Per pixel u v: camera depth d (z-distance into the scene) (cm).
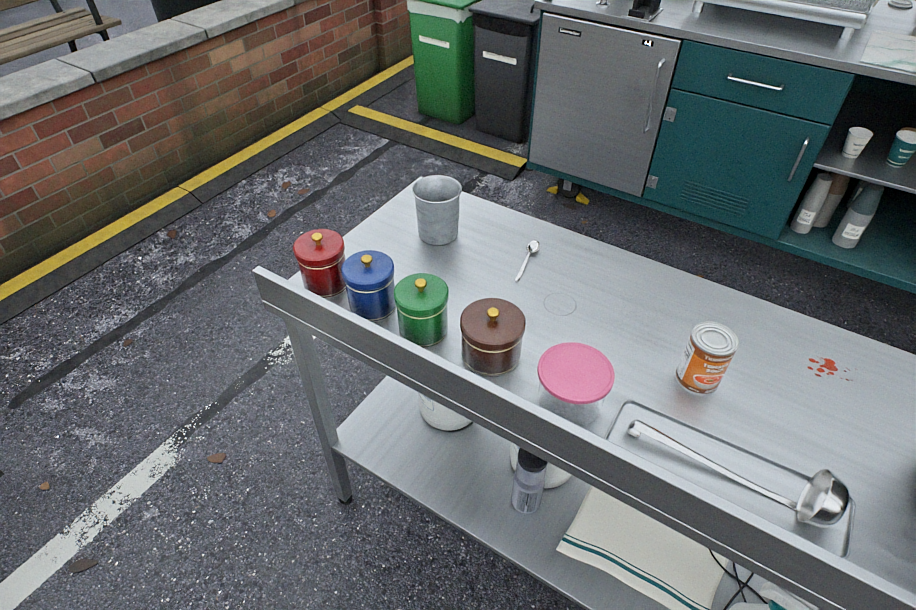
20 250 253.5
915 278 224.9
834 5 201.8
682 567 134.4
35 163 245.3
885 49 197.8
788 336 112.6
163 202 287.8
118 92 262.9
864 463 93.0
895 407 100.7
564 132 264.4
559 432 89.6
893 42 202.2
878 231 246.1
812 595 79.4
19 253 253.6
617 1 235.0
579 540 138.9
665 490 83.6
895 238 242.7
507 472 151.9
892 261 232.1
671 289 122.2
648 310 117.8
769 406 100.9
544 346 110.9
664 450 94.5
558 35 239.4
